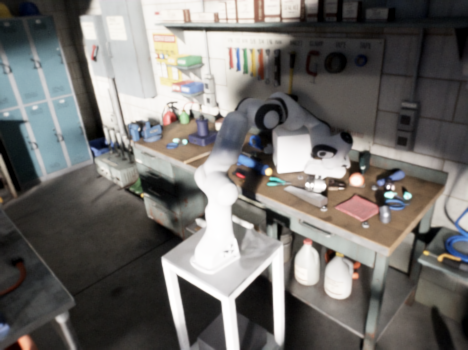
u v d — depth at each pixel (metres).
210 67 2.881
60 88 4.132
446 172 1.860
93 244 3.095
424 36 1.713
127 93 3.686
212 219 1.432
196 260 1.493
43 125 4.111
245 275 1.410
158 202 2.984
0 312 1.290
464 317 2.104
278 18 2.088
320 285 2.216
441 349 1.992
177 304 1.660
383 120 2.013
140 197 3.762
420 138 1.904
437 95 1.768
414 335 2.079
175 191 2.702
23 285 1.421
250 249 1.550
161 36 3.177
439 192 1.828
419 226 2.094
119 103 4.272
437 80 1.743
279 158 2.086
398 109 1.931
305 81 2.268
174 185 2.678
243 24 2.169
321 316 2.248
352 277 2.239
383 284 1.641
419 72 1.788
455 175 1.845
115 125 4.469
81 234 3.243
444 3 1.610
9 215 3.633
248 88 2.644
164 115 3.405
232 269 1.446
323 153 1.573
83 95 4.787
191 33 2.894
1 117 3.788
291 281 2.262
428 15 1.670
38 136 4.105
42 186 4.176
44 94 4.028
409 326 2.136
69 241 3.159
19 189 4.147
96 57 3.875
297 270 2.216
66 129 4.308
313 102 2.282
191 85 3.031
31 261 1.554
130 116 4.195
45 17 3.992
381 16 1.654
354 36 1.956
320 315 2.256
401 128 1.894
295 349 2.055
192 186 2.811
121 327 2.281
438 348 1.998
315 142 1.574
